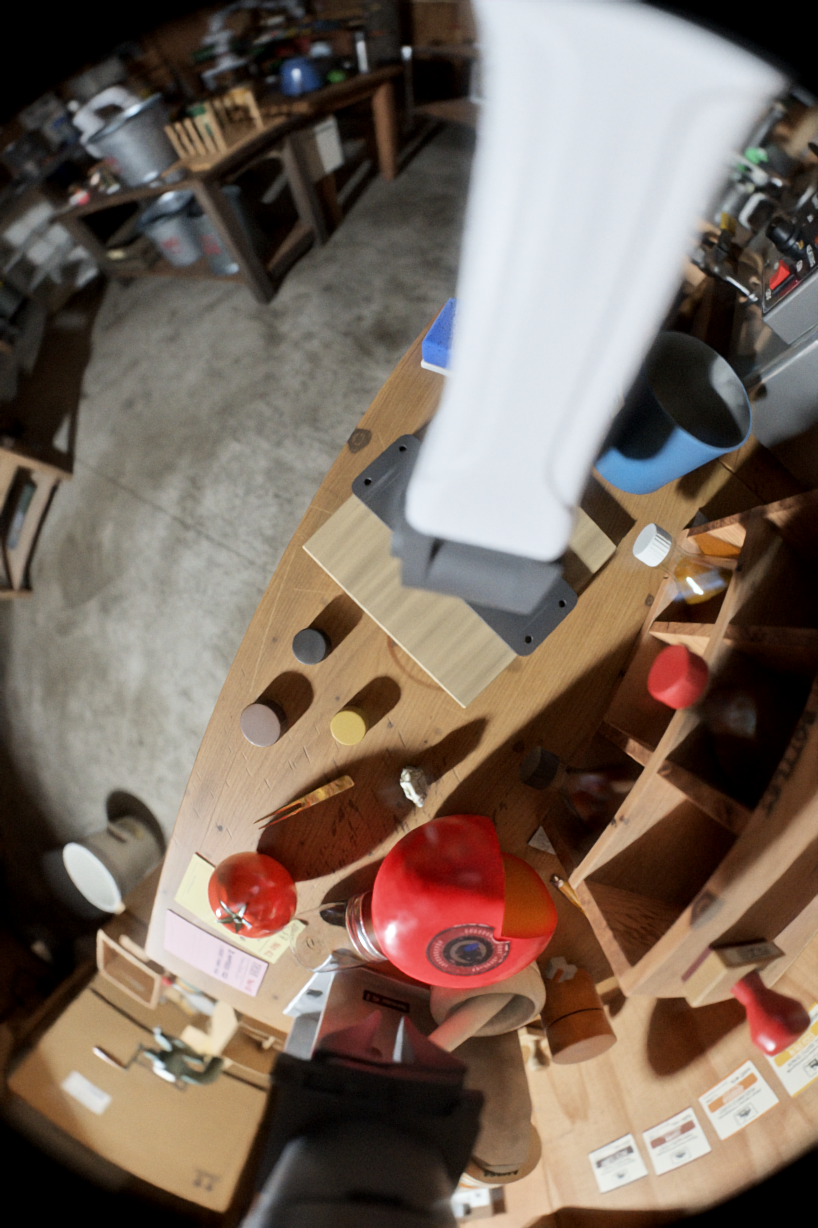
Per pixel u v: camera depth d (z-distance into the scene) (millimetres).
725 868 119
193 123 377
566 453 102
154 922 341
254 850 332
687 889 212
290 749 328
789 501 174
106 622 1250
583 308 61
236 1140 345
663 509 315
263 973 337
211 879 268
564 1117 198
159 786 1263
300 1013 331
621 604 318
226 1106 483
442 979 209
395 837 328
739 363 244
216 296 1202
